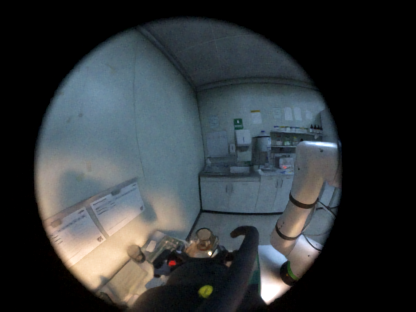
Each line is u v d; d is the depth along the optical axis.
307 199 0.124
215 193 1.564
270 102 1.136
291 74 0.545
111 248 0.295
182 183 1.094
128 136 0.458
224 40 0.429
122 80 0.330
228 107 1.556
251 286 0.286
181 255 0.108
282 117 1.119
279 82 0.835
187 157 1.237
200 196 1.792
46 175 0.095
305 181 0.127
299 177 0.147
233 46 0.498
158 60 0.552
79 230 0.181
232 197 1.452
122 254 0.339
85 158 0.250
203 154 2.046
